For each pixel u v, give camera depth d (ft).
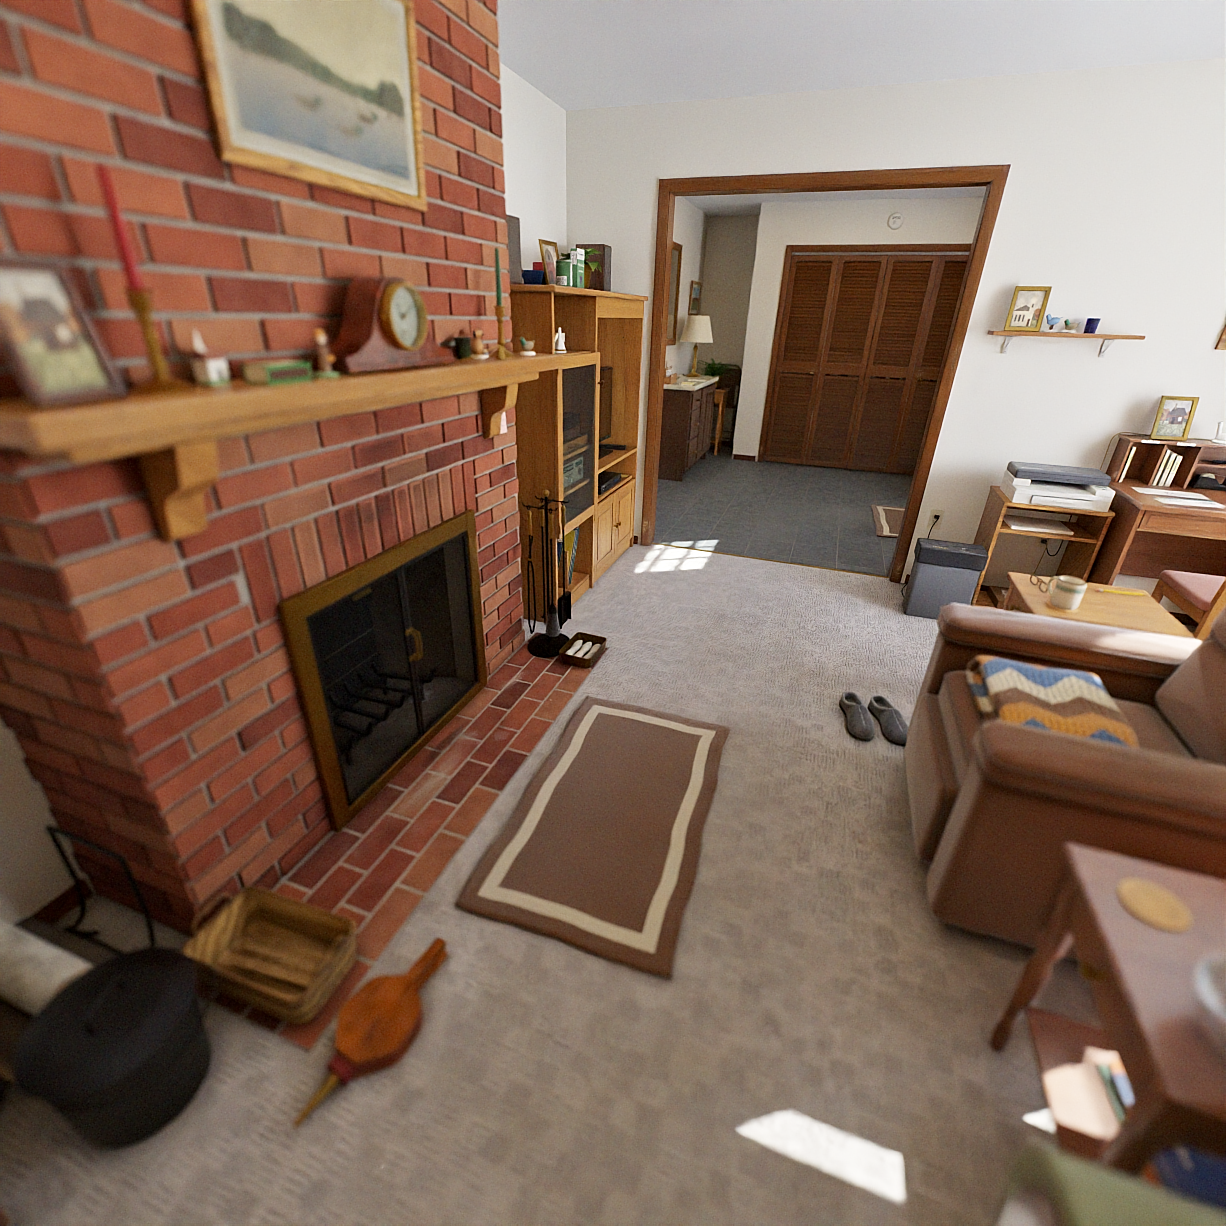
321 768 5.626
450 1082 4.097
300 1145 3.769
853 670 9.062
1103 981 3.154
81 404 3.018
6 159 2.920
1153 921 3.183
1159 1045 2.647
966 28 7.368
